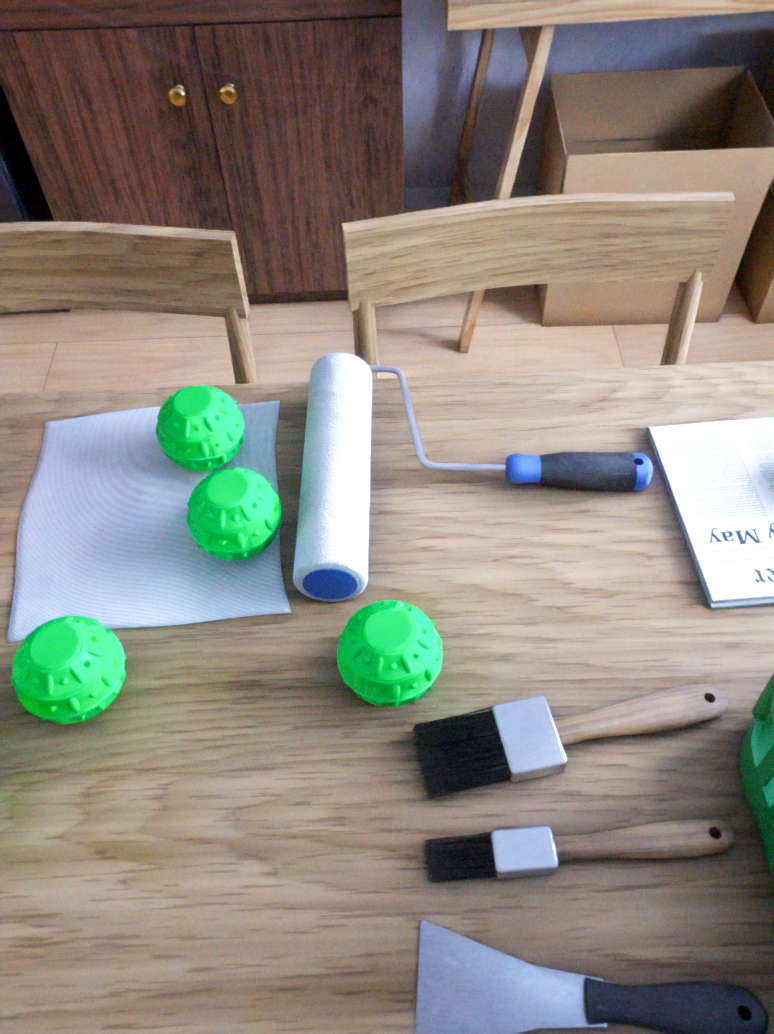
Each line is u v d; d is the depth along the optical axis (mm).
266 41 1572
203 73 1613
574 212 946
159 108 1663
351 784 604
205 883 568
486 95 2062
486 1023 513
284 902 559
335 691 647
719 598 675
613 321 1996
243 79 1623
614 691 641
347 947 543
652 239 969
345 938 546
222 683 655
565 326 2008
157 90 1636
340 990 529
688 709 614
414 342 1993
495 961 532
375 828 586
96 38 1563
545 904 554
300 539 676
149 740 629
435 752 601
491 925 547
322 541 661
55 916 560
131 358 1990
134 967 540
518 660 658
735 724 623
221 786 607
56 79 1617
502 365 1937
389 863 572
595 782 600
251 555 699
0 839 590
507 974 528
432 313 2053
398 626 599
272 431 809
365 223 926
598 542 722
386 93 1650
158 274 965
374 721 632
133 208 1827
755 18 1950
